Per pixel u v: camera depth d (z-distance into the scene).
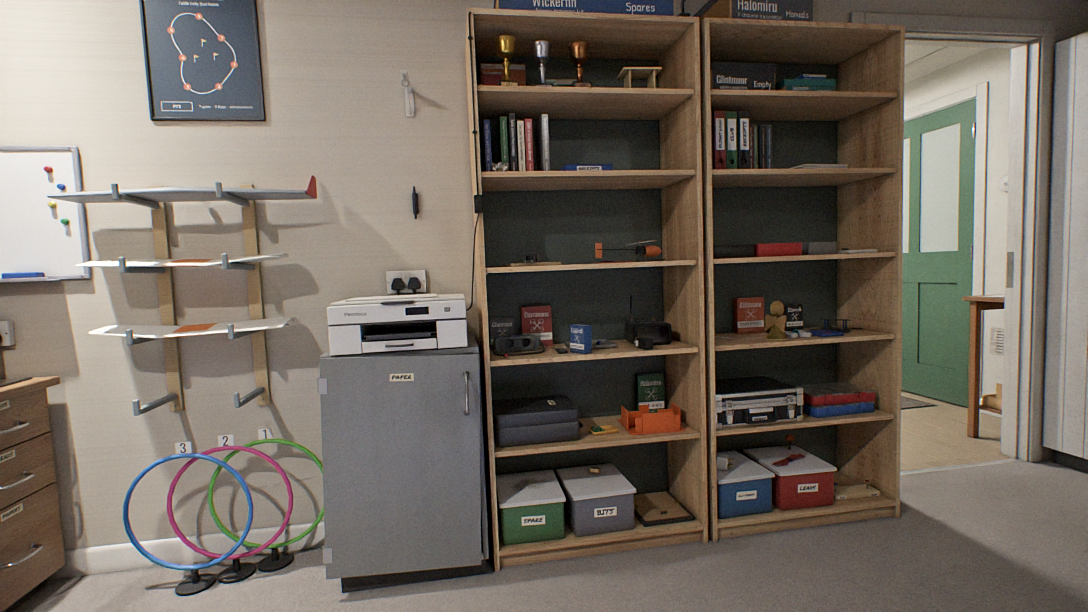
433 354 1.726
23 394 1.747
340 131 1.989
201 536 1.996
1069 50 2.399
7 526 1.660
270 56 1.932
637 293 2.216
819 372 2.384
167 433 1.959
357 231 2.023
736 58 2.181
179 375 1.938
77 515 1.928
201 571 1.925
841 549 1.901
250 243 1.946
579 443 1.894
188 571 1.929
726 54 2.135
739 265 2.284
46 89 1.823
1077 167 2.392
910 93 3.860
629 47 2.028
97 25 1.835
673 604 1.631
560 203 2.137
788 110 2.118
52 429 1.895
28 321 1.860
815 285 2.351
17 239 1.829
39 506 1.788
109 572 1.943
